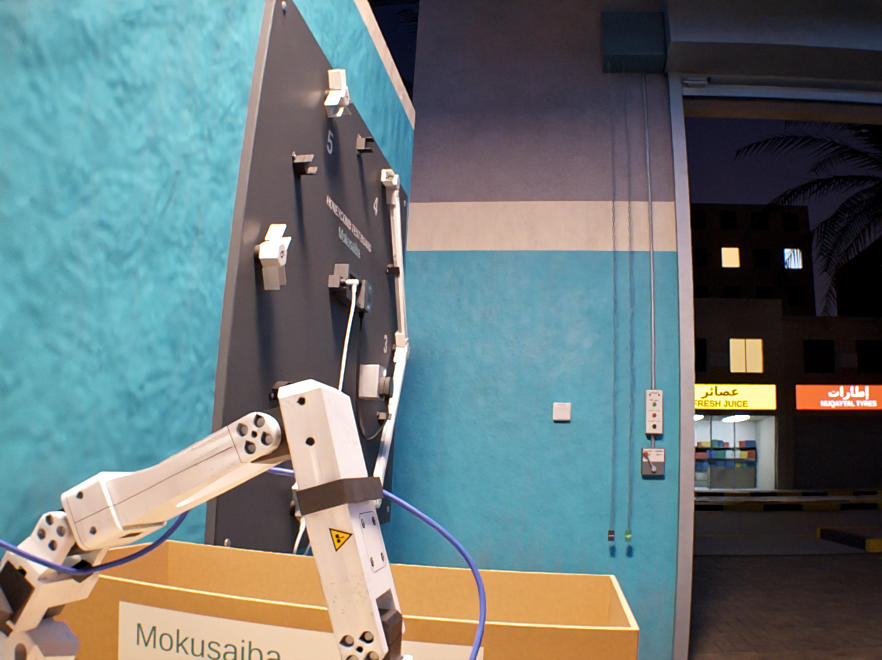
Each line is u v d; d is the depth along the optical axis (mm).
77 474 714
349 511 334
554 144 3783
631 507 3370
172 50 881
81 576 362
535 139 3805
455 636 491
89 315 739
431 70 3985
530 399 3547
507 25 3968
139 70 810
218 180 1035
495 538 3443
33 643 343
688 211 3547
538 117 3827
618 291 3580
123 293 803
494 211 3762
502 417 3552
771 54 3424
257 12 1134
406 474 3572
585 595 720
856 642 3608
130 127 801
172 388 917
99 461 755
